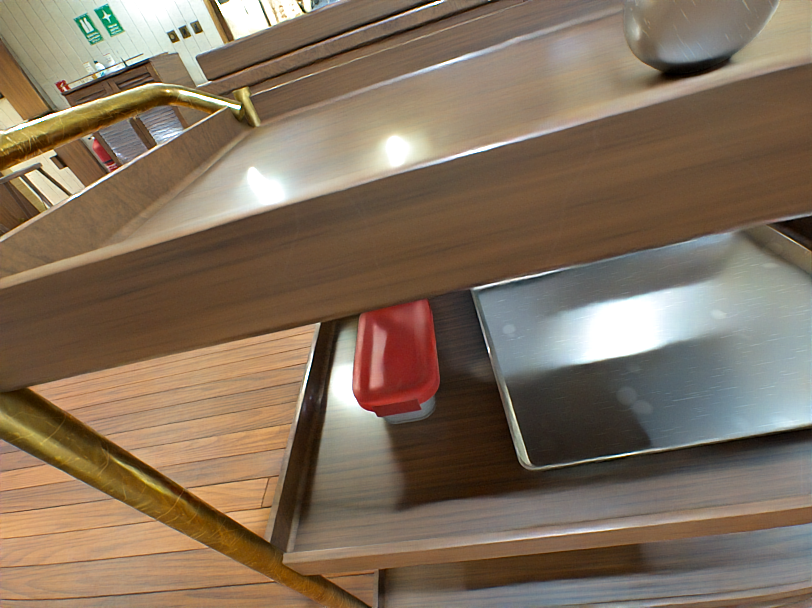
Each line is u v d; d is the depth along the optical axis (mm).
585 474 330
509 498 333
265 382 1311
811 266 419
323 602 375
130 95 355
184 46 3185
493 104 242
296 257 109
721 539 506
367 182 94
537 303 506
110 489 194
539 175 93
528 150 89
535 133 87
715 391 349
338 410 465
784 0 251
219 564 869
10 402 155
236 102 426
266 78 534
